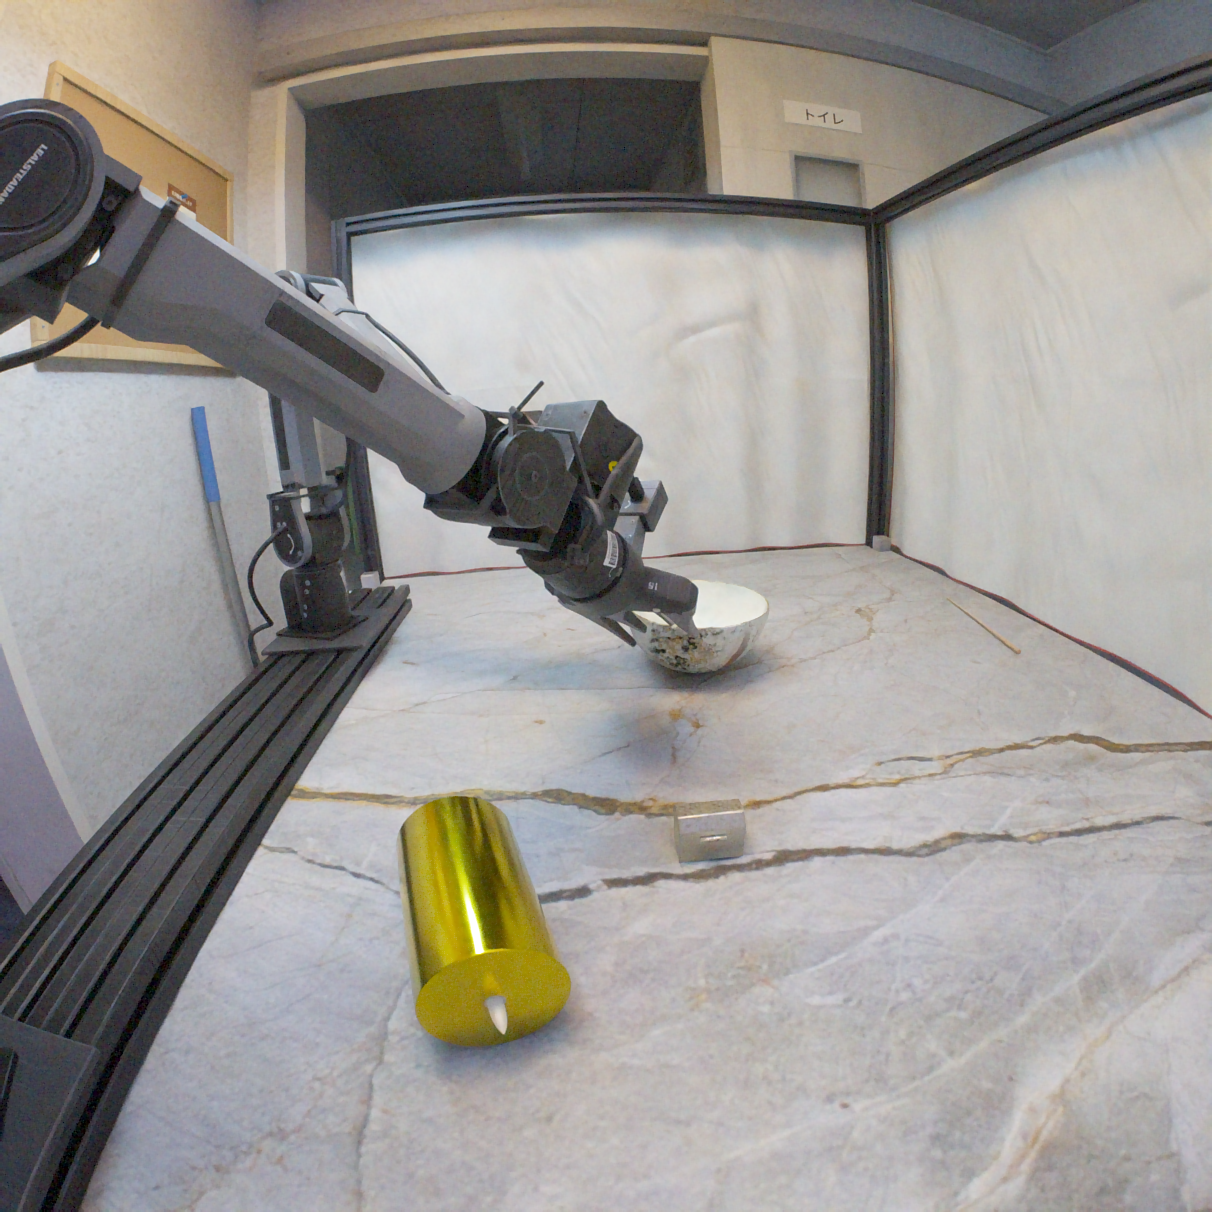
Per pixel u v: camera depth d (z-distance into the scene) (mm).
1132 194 442
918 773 446
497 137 2008
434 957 230
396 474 1070
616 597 431
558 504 346
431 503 342
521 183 2557
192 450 957
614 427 396
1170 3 597
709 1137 198
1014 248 666
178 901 278
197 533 977
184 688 900
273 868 367
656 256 987
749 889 349
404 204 2577
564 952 309
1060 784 401
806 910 326
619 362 1042
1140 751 419
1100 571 617
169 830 339
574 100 1751
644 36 1032
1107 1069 179
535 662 709
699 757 499
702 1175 181
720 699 597
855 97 1095
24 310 149
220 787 394
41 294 134
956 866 341
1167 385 480
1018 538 780
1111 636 610
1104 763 415
